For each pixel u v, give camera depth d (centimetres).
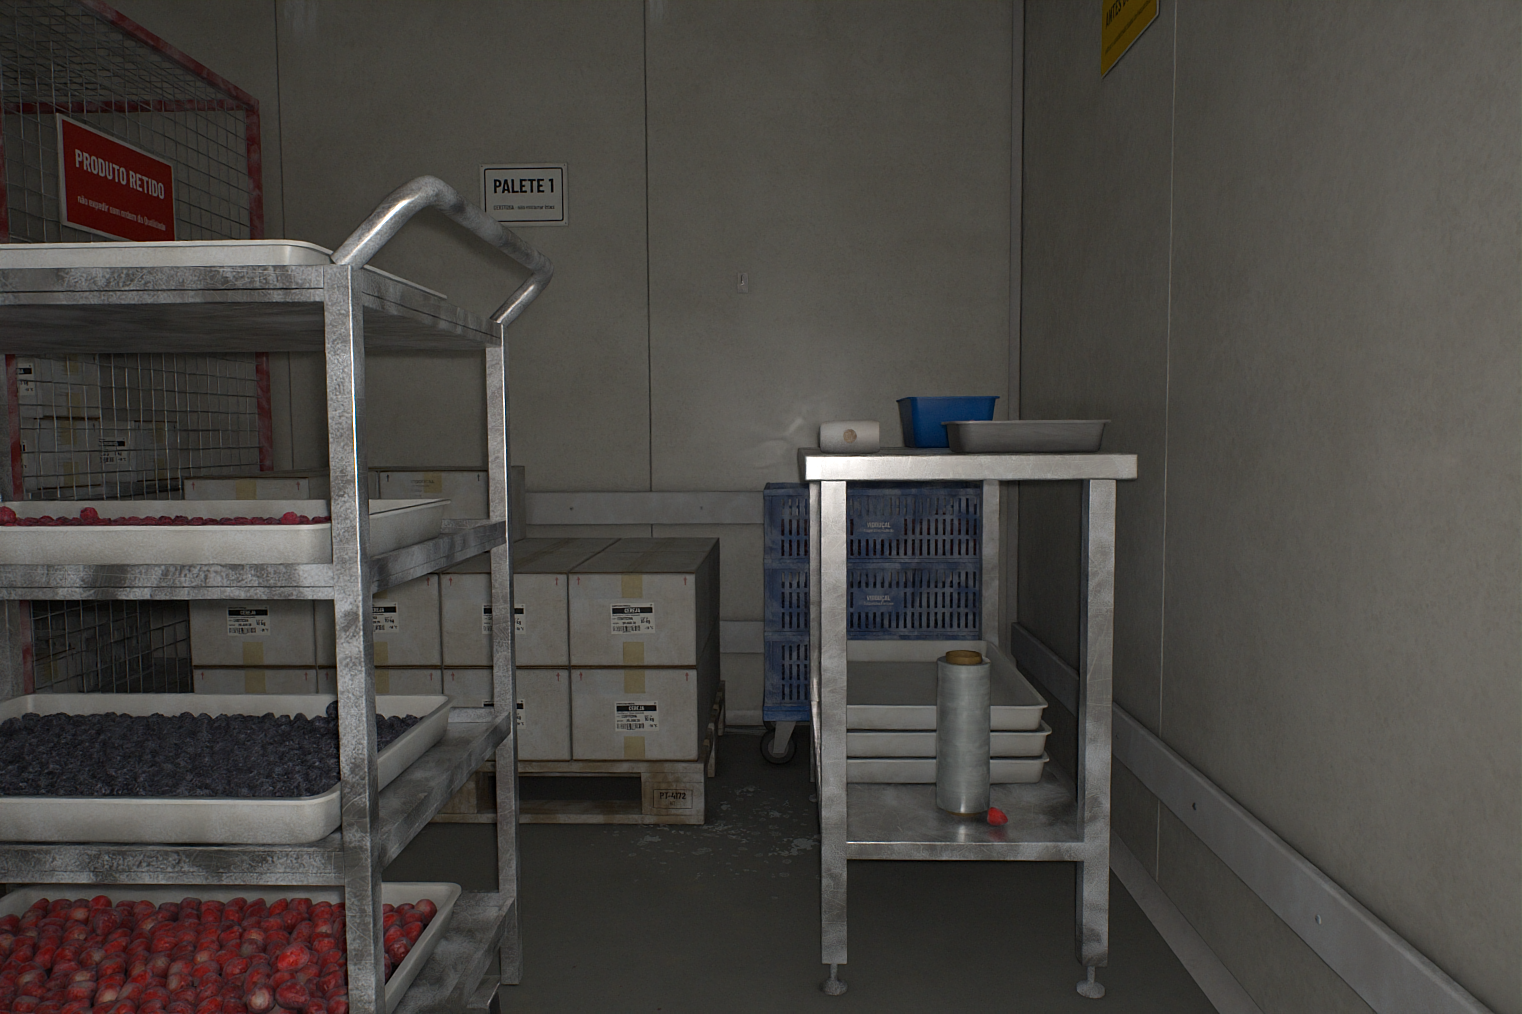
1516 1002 98.5
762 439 313.7
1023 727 186.6
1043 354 279.7
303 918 132.3
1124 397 212.5
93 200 234.3
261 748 119.7
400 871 211.4
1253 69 153.1
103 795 98.6
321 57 310.1
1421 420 112.9
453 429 316.7
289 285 88.8
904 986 166.1
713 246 310.1
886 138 306.1
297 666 236.9
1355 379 126.0
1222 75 164.0
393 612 235.1
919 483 305.1
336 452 89.4
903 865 212.6
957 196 306.6
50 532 96.8
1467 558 105.4
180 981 115.8
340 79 310.4
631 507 314.3
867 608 269.6
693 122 307.7
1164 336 189.8
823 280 309.7
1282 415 144.6
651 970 171.6
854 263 309.0
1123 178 212.5
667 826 234.8
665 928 186.2
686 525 316.3
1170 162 186.4
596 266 311.7
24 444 226.6
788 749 276.9
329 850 92.5
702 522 313.9
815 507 244.5
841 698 160.4
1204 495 171.9
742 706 319.7
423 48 308.9
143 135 313.6
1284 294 143.9
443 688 237.4
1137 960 173.7
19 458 210.7
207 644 237.1
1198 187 173.8
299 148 312.3
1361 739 125.0
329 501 134.5
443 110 310.0
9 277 89.5
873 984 166.7
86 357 242.8
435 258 313.2
